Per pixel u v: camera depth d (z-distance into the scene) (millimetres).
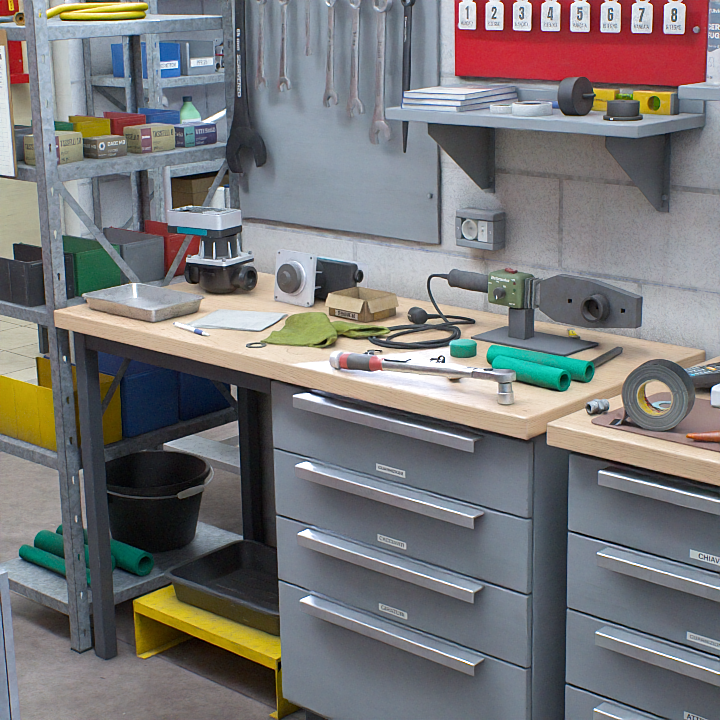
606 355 2996
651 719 2642
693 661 2528
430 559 2928
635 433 2553
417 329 3256
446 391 2824
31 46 3431
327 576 3138
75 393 3694
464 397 2784
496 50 3264
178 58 5878
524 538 2756
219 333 3295
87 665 3733
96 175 3605
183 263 4005
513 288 3139
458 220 3388
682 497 2466
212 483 5004
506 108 3038
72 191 6093
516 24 3185
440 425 2836
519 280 3128
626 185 3125
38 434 3782
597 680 2708
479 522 2822
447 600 2919
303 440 3104
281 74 3659
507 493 2762
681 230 3059
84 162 3618
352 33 3487
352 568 3082
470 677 2919
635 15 2989
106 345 3500
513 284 3136
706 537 2491
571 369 2863
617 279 3186
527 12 3160
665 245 3091
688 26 2943
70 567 3750
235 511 4748
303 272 3512
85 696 3576
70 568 3751
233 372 3217
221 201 6122
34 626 3958
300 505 3150
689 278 3069
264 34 3727
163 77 5839
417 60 3417
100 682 3644
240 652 3490
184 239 3838
